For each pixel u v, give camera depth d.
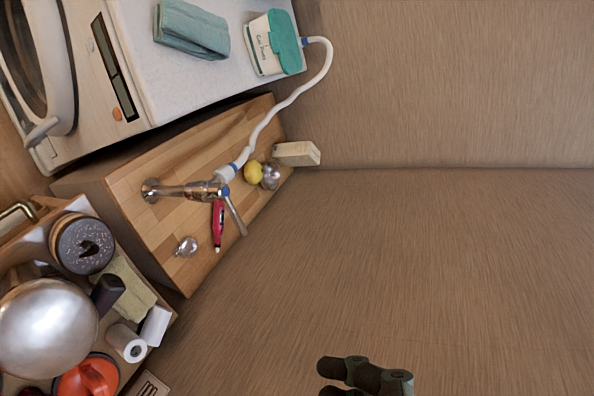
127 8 0.211
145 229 0.418
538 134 0.547
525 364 0.224
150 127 0.292
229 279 0.544
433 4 0.497
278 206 0.785
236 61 0.409
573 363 0.192
